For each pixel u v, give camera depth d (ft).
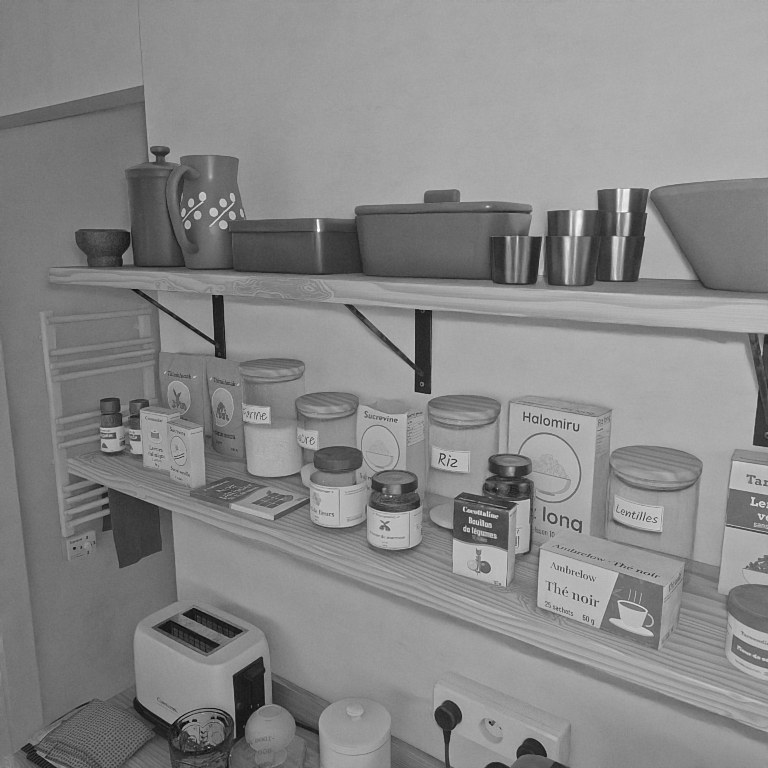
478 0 3.041
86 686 8.426
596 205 2.874
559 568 2.404
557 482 2.911
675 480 2.509
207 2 4.042
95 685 8.526
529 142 3.004
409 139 3.366
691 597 2.553
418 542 2.922
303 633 4.424
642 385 2.878
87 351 7.638
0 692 7.575
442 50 3.184
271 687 4.415
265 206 4.023
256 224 3.214
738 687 2.041
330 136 3.654
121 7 4.520
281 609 4.518
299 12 3.647
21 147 7.080
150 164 3.805
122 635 8.756
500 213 2.587
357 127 3.540
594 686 3.235
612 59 2.745
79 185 7.617
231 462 4.100
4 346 7.177
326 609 4.259
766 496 2.436
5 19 5.392
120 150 7.958
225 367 4.183
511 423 3.020
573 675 3.293
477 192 3.192
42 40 5.131
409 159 3.384
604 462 2.867
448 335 3.411
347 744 3.461
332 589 4.198
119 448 4.224
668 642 2.268
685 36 2.577
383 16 3.344
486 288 2.291
